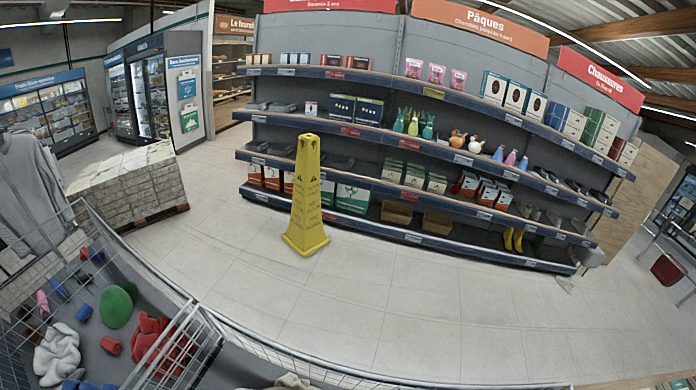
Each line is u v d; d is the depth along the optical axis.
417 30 1.376
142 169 1.483
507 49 1.186
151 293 0.734
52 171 0.620
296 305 1.398
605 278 1.433
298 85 1.904
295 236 1.811
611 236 1.443
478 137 1.643
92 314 0.524
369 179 1.780
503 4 1.990
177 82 2.574
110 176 1.293
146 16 4.032
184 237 1.740
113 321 0.523
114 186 1.307
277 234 1.965
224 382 0.523
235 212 2.142
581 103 1.086
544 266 1.590
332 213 2.054
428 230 1.946
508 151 1.590
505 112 1.237
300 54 1.588
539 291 1.453
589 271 1.574
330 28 1.558
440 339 1.200
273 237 1.927
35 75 1.797
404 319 1.352
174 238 1.702
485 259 1.827
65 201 0.728
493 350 1.064
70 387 0.231
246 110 1.789
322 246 1.882
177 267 1.455
